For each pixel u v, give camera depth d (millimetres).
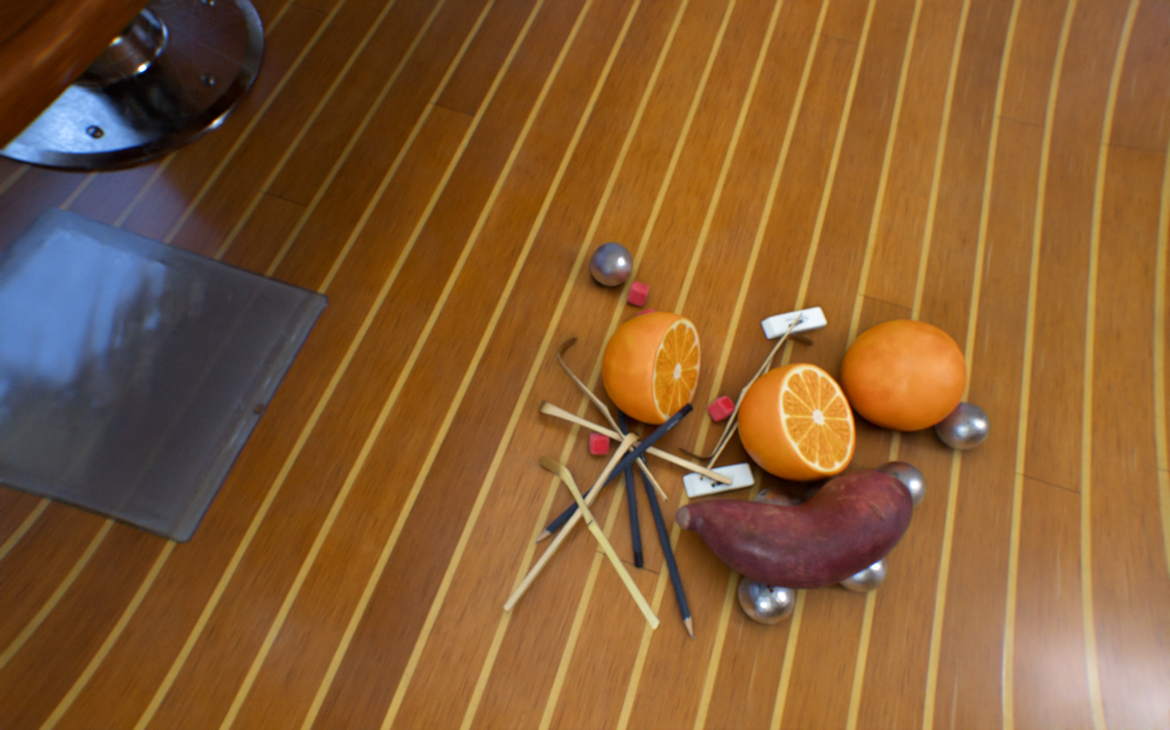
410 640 513
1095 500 579
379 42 768
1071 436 603
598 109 740
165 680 496
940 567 551
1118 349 641
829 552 458
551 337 623
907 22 815
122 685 495
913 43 801
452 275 647
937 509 570
